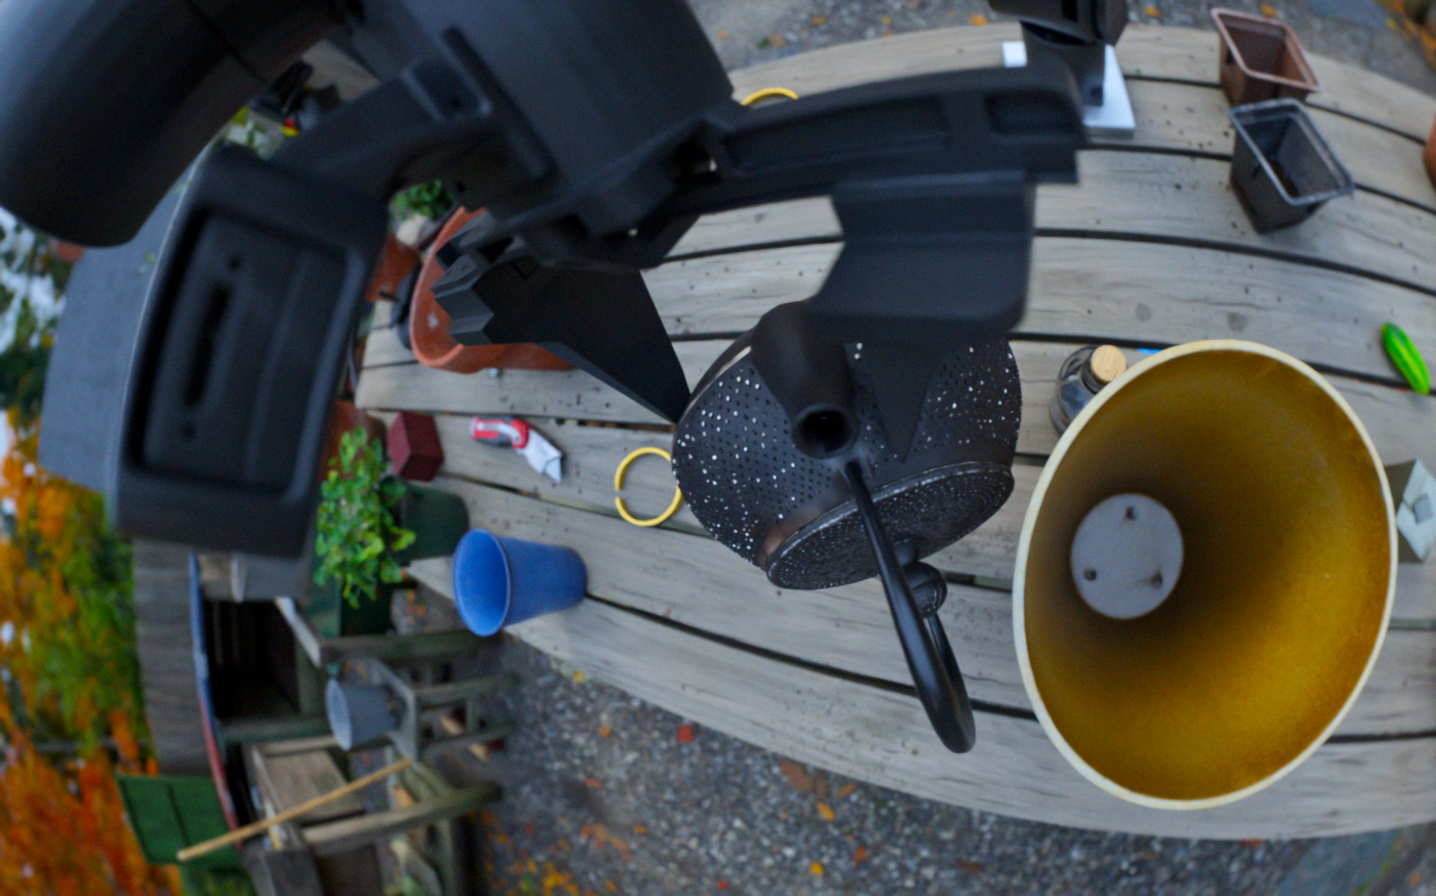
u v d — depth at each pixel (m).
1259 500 0.139
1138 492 0.223
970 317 0.055
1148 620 0.207
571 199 0.070
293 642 2.634
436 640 1.498
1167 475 0.196
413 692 1.305
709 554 0.376
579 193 0.071
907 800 0.950
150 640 2.176
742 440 0.157
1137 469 0.205
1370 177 0.109
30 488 14.442
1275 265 0.176
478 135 0.060
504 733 1.596
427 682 1.806
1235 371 0.110
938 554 0.290
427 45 0.051
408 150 0.053
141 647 2.097
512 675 1.648
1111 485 0.222
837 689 0.311
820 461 0.148
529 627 0.474
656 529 0.404
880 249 0.069
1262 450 0.127
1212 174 0.198
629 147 0.071
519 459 0.508
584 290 0.151
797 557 0.171
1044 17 0.171
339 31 0.237
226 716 2.058
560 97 0.063
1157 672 0.168
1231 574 0.160
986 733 0.255
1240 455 0.142
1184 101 0.203
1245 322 0.191
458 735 1.456
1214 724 0.115
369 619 1.416
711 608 0.369
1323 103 0.124
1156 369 0.119
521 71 0.059
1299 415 0.098
